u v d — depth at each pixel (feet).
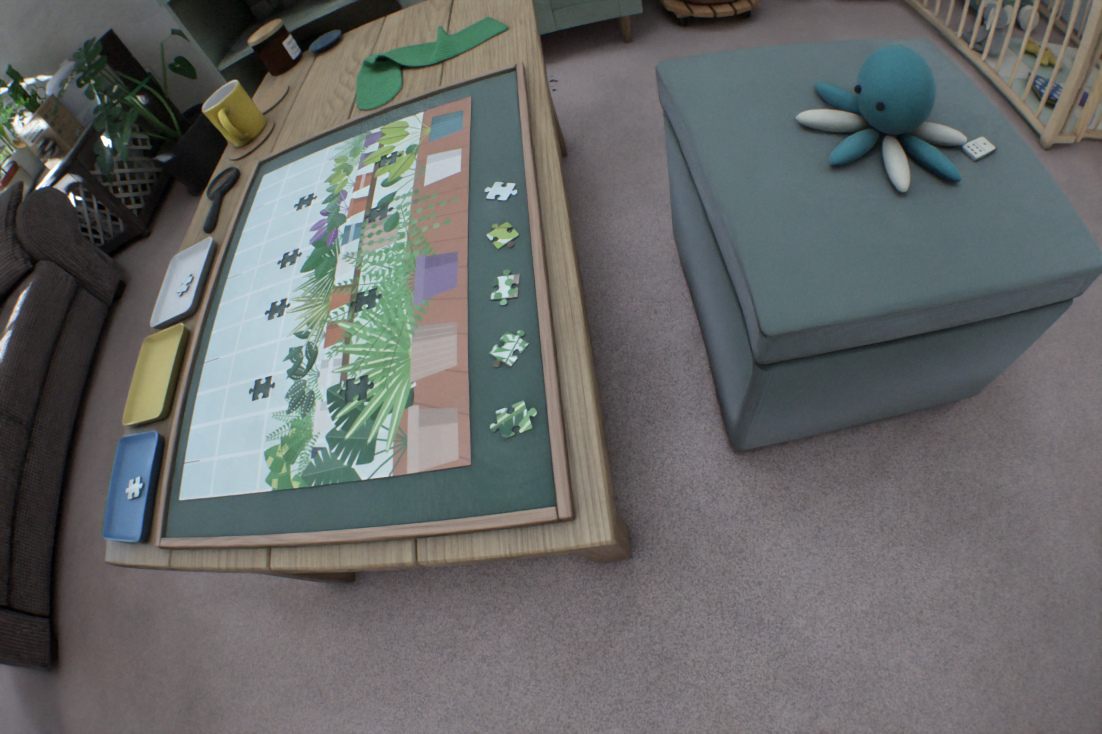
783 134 1.637
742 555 2.299
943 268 1.274
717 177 1.604
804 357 1.524
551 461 1.168
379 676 2.386
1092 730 1.215
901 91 1.250
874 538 2.164
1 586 2.388
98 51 3.142
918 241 1.332
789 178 1.540
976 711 1.609
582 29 4.733
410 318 1.445
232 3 3.900
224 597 2.781
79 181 4.071
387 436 1.287
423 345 1.390
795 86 1.747
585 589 2.398
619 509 2.543
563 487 1.114
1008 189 1.330
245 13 4.146
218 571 1.309
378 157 1.872
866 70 1.322
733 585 2.246
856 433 2.413
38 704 2.598
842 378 1.673
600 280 3.191
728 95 1.790
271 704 2.397
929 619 1.909
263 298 1.665
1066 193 2.652
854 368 1.604
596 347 2.986
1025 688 1.555
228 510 1.309
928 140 1.450
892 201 1.415
